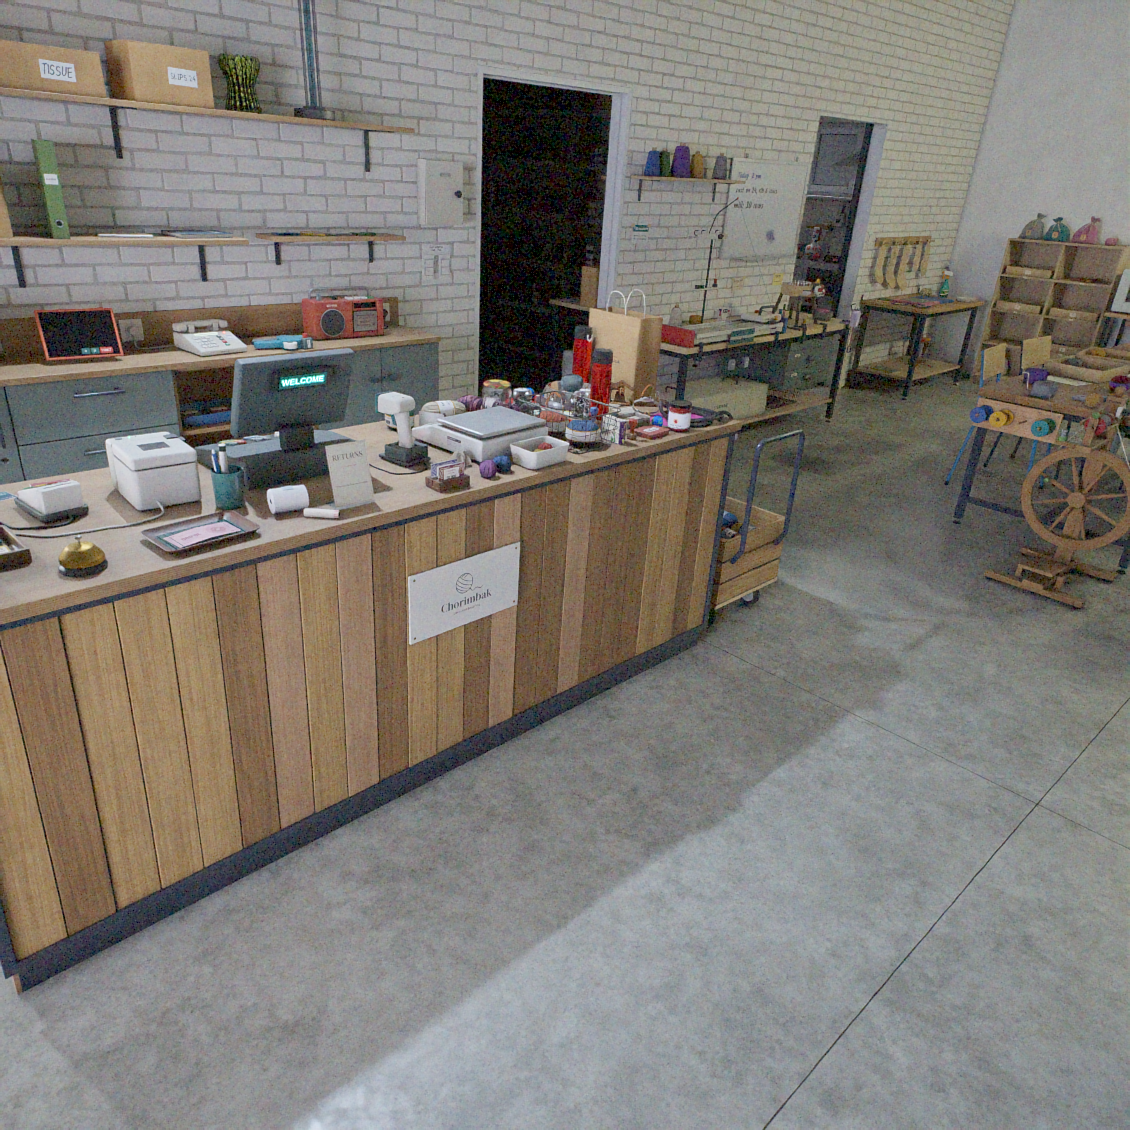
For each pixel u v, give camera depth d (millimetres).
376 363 3946
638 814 2510
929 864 2402
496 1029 1873
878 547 4441
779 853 2402
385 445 2414
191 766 1981
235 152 3561
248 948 2025
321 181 3847
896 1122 1750
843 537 4538
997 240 8077
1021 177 7821
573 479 2559
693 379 6221
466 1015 1899
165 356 3403
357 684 2241
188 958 1993
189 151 3445
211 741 1995
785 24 5623
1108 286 7258
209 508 2045
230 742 2032
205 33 3353
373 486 2242
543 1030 1877
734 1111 1746
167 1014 1867
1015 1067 1875
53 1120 1665
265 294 3842
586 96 6898
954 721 3044
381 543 2142
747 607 3743
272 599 1981
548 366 7884
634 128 5023
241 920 2095
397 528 2161
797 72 5871
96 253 3339
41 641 1657
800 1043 1888
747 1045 1876
